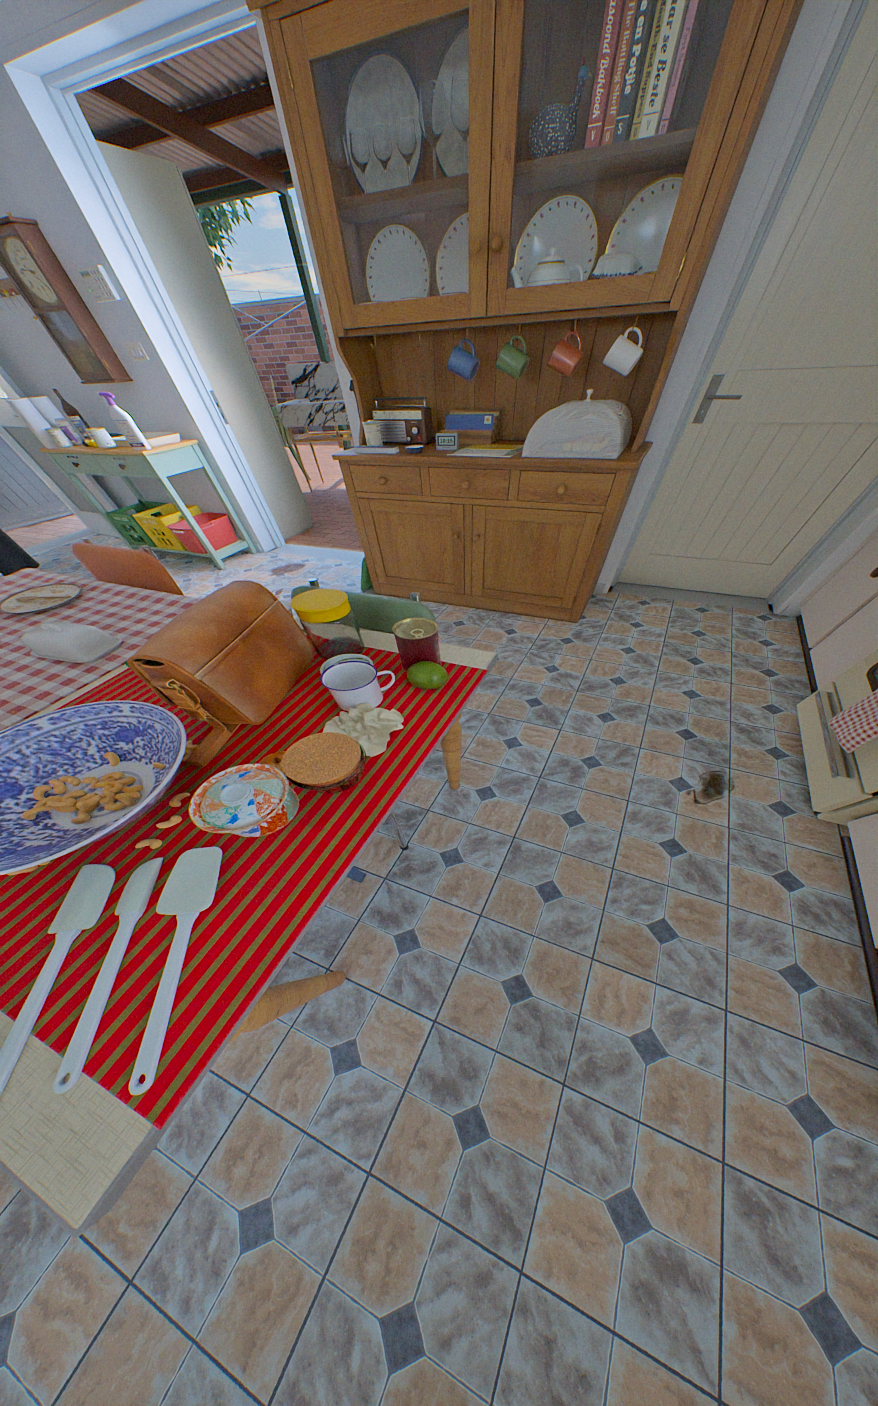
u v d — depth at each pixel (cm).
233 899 41.7
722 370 142.1
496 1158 71.4
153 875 43.2
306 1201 68.9
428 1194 68.8
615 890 104.5
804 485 162.9
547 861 111.2
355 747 48.8
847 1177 67.8
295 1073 81.2
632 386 141.0
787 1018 83.6
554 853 112.8
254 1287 62.8
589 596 203.4
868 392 134.6
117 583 113.0
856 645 134.6
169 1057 32.5
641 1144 71.8
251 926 39.7
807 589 182.5
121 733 53.9
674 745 139.6
